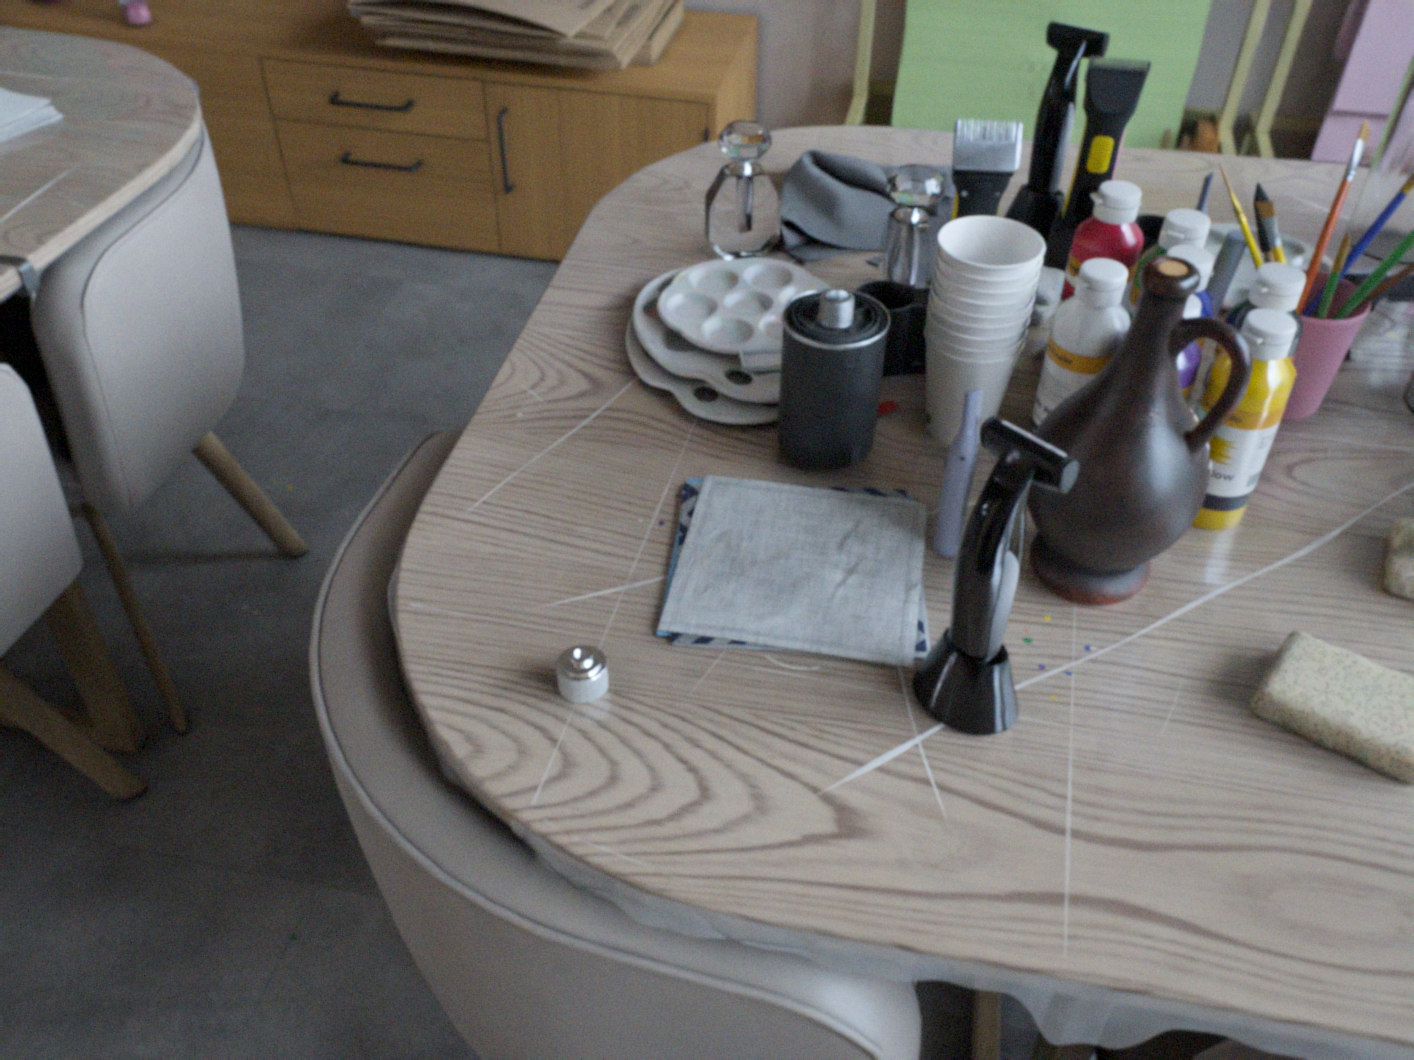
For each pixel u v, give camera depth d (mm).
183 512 2096
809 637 841
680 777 758
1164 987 660
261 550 2027
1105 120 1086
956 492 869
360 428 2275
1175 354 766
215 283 1518
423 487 1013
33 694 1501
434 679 816
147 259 1373
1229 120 2537
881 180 1319
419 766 801
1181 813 743
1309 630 857
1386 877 712
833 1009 700
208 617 1913
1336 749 774
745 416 1021
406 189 2690
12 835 1618
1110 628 857
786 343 926
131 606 1650
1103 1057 953
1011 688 780
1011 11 2503
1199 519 929
